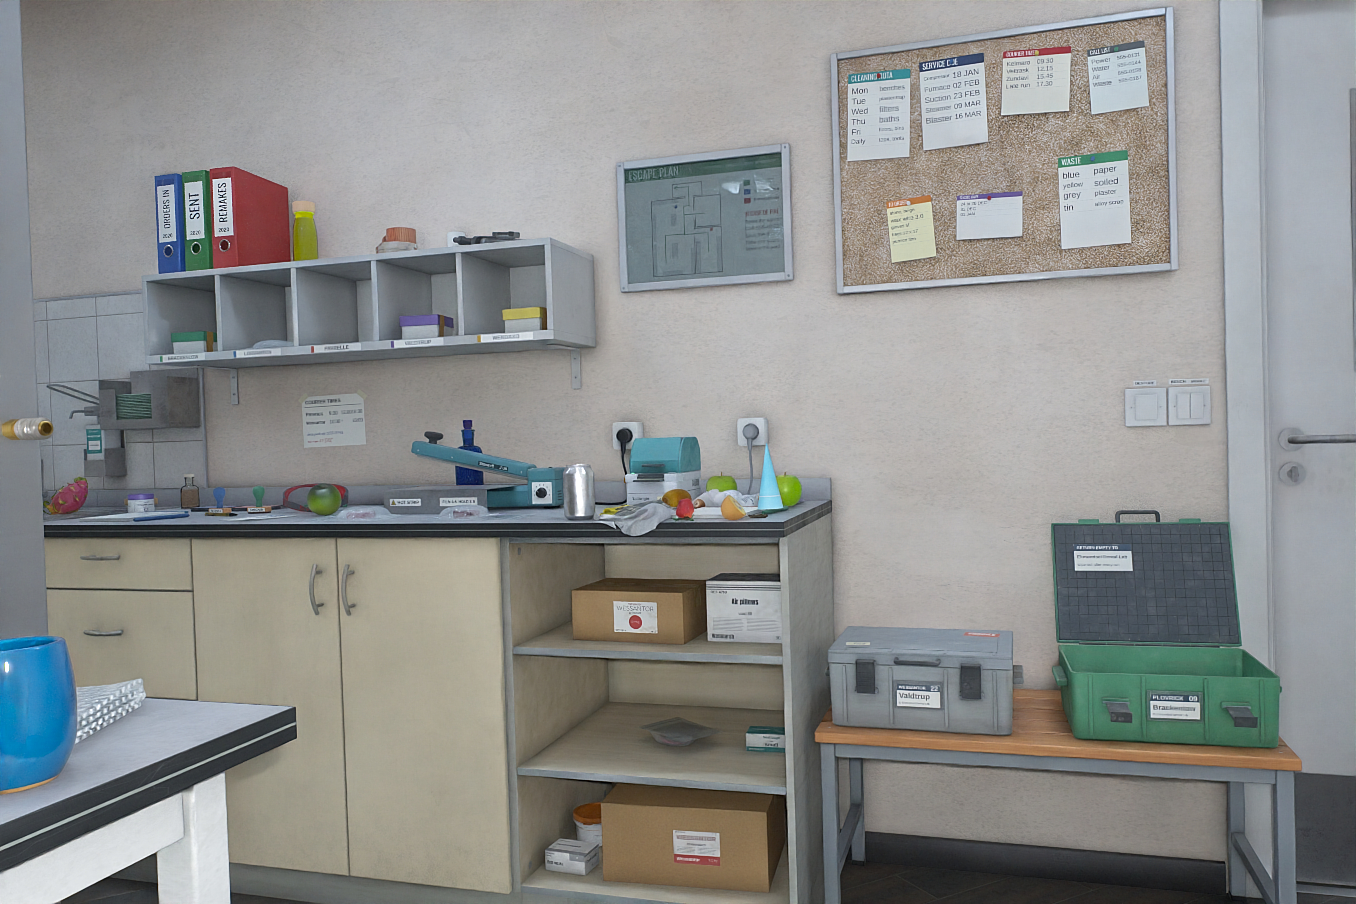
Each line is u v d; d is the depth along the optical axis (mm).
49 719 687
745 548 2597
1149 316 2320
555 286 2471
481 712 2190
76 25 3197
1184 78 2284
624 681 2706
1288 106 2296
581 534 2087
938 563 2475
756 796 2211
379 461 2924
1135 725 1976
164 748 771
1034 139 2369
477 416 2828
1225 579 2215
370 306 2909
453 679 2207
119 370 3180
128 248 3164
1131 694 1974
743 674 2609
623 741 2358
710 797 2214
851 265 2502
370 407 2928
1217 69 2264
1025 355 2401
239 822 2386
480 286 2615
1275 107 2304
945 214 2433
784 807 2588
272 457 3031
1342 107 2265
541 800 2307
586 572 2589
